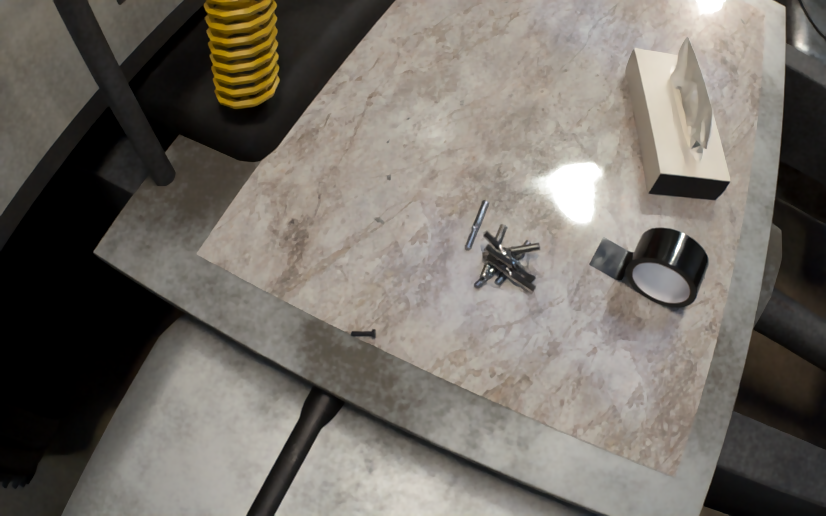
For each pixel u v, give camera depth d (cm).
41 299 171.8
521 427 64.2
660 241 65.5
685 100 77.7
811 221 196.7
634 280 70.2
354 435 67.4
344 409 69.5
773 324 103.1
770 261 92.1
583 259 73.8
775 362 170.9
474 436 63.6
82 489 62.4
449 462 66.9
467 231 75.0
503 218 76.1
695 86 74.9
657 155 75.3
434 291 71.2
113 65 56.6
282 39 83.4
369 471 65.2
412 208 76.3
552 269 73.0
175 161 78.9
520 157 80.5
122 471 62.9
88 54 52.7
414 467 65.8
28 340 164.8
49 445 149.7
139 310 172.4
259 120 76.7
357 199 76.6
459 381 66.3
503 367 67.2
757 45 95.7
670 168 74.4
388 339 68.3
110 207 94.1
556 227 75.7
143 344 167.4
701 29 96.1
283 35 83.8
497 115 83.7
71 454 149.4
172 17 77.8
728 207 78.4
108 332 168.3
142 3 70.3
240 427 66.7
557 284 72.1
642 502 60.2
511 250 71.6
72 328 168.0
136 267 71.2
